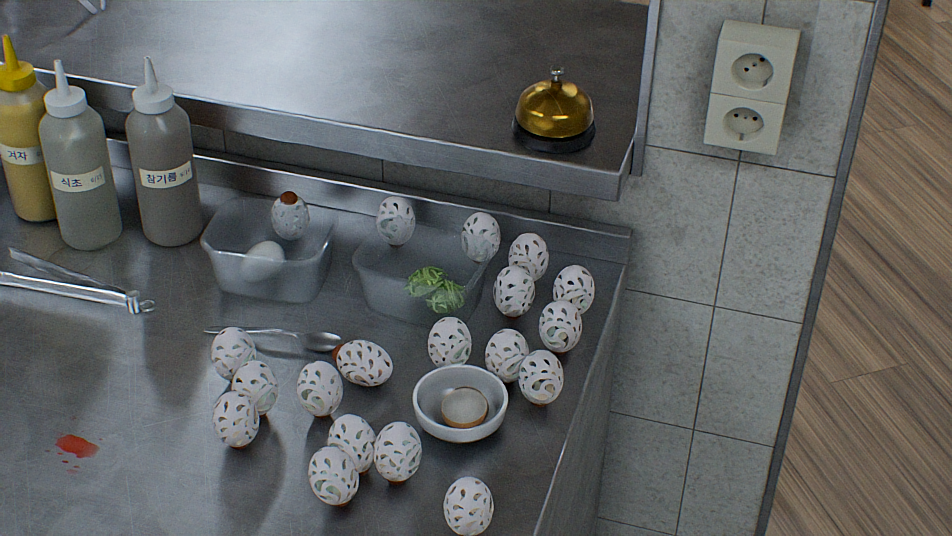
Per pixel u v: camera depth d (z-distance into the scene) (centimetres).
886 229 298.5
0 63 153.0
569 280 147.1
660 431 166.1
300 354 136.9
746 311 150.9
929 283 283.5
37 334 138.7
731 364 156.2
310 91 149.0
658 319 155.3
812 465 241.5
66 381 133.2
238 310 142.2
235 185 159.2
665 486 171.7
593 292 139.2
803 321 149.1
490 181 150.3
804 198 139.8
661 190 144.4
